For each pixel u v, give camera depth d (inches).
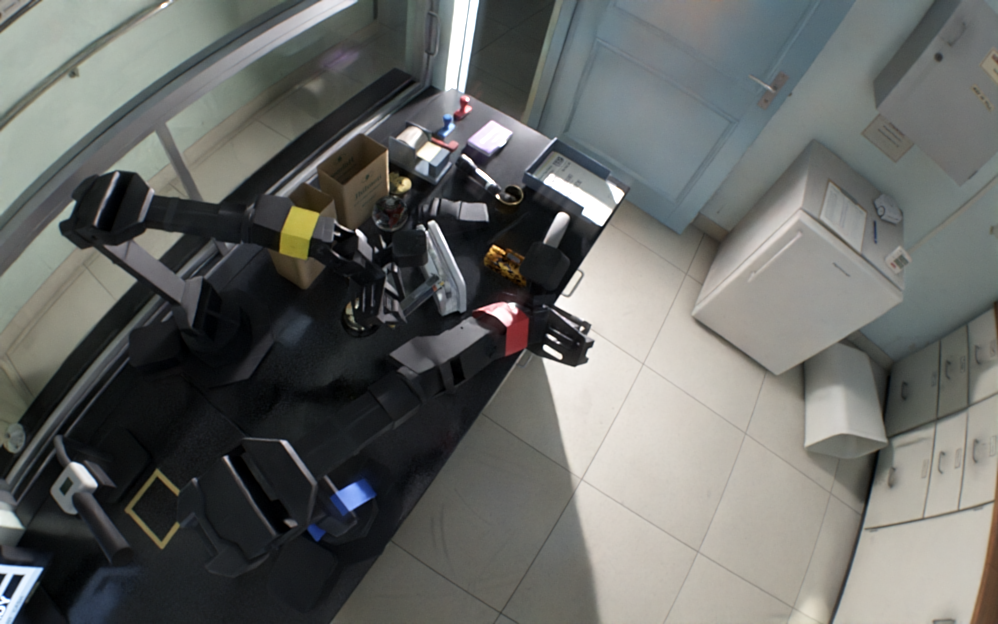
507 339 21.26
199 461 30.78
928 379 72.62
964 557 43.02
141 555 27.00
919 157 57.09
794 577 68.08
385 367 36.21
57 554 25.22
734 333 82.15
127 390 31.84
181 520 14.80
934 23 37.83
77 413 30.16
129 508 28.20
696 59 66.28
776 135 72.26
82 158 20.85
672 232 96.32
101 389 31.12
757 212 79.33
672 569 66.92
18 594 19.52
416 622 59.12
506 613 61.36
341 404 34.44
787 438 79.63
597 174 47.78
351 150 38.31
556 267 21.87
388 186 41.35
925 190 59.88
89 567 25.57
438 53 47.04
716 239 97.16
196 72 24.67
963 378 62.51
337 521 24.63
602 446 74.33
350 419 17.88
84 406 30.53
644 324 85.36
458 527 65.89
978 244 57.78
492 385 36.88
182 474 30.13
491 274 41.16
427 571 62.52
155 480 29.51
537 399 76.22
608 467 72.95
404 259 25.11
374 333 37.26
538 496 69.51
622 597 64.23
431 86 50.92
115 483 28.23
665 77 71.75
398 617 59.07
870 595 57.40
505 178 46.21
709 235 97.55
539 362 79.05
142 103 23.08
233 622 26.46
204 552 28.14
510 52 115.87
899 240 60.74
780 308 71.24
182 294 28.20
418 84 49.43
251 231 22.18
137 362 30.90
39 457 27.92
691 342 85.29
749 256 70.88
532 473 70.93
